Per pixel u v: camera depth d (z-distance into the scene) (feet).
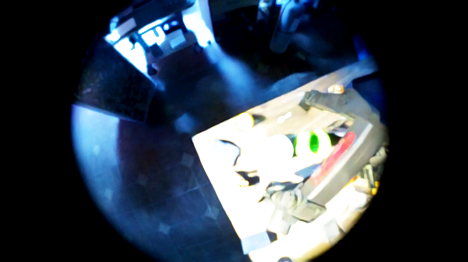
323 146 1.463
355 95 0.673
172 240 3.712
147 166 4.214
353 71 2.032
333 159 0.727
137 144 4.362
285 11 3.167
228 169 1.782
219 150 1.777
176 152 4.290
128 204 3.952
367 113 0.533
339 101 0.830
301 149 1.583
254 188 1.724
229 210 1.674
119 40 2.707
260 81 4.690
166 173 4.166
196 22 5.334
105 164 4.233
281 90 4.612
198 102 4.590
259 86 4.654
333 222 1.500
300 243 1.521
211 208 3.935
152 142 4.366
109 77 2.648
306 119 1.883
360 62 2.073
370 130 0.547
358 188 1.625
